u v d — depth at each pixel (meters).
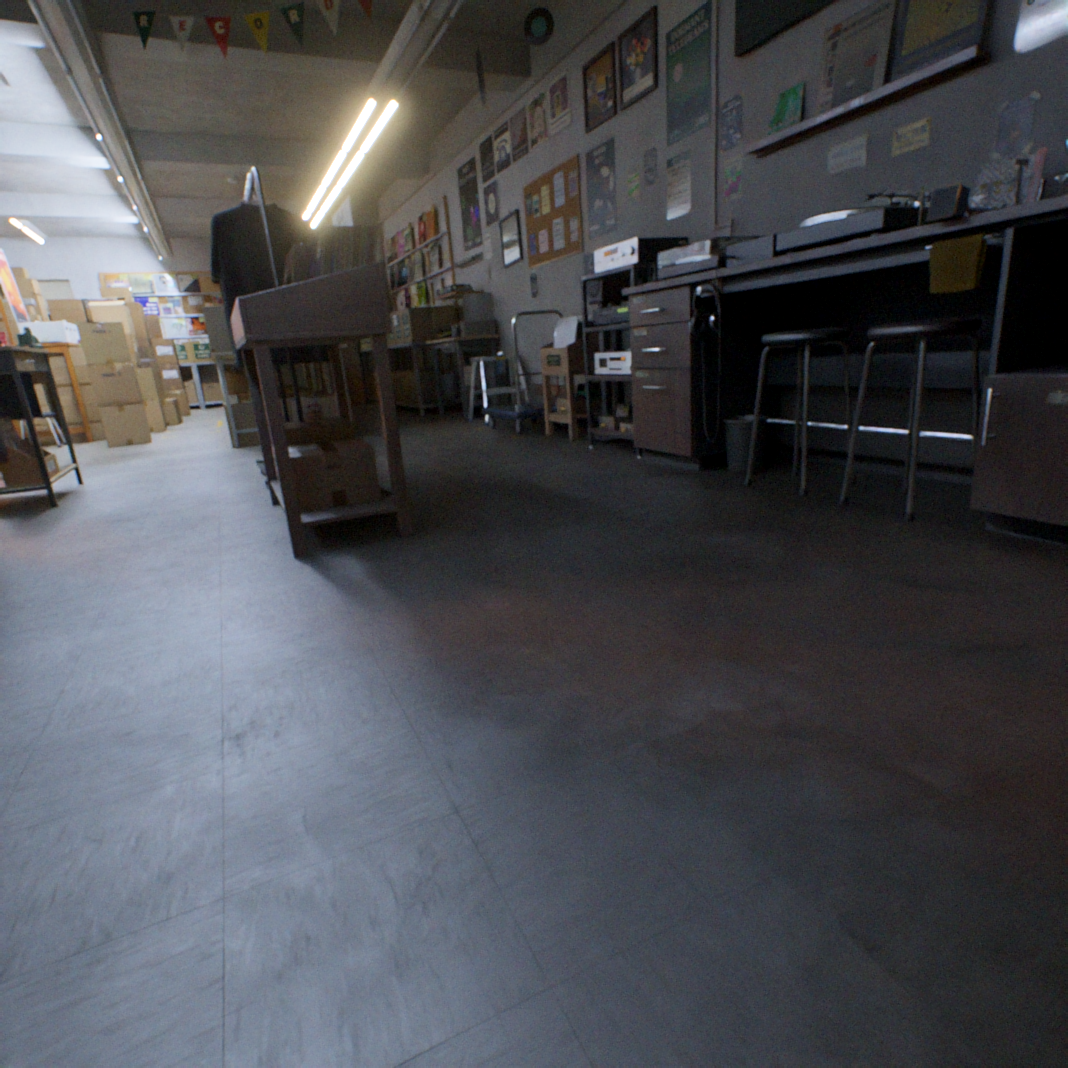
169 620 1.783
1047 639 1.319
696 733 1.094
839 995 0.660
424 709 1.233
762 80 3.039
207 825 0.972
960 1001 0.648
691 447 3.098
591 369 4.390
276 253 3.166
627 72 3.875
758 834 0.869
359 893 0.826
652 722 1.134
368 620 1.672
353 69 4.529
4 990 0.744
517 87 5.045
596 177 4.357
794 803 0.920
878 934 0.720
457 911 0.787
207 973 0.738
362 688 1.331
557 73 4.564
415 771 1.053
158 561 2.350
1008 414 1.813
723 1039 0.627
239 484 3.770
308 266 2.410
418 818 0.947
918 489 2.504
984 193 2.158
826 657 1.310
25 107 5.481
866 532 2.052
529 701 1.231
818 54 2.767
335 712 1.249
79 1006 0.716
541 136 4.901
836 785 0.950
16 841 0.978
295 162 6.657
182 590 2.019
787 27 2.848
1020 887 0.768
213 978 0.732
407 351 9.389
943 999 0.651
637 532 2.242
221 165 6.441
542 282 5.307
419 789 1.010
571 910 0.776
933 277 1.918
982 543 1.878
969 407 2.460
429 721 1.192
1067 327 1.925
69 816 1.021
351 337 2.369
